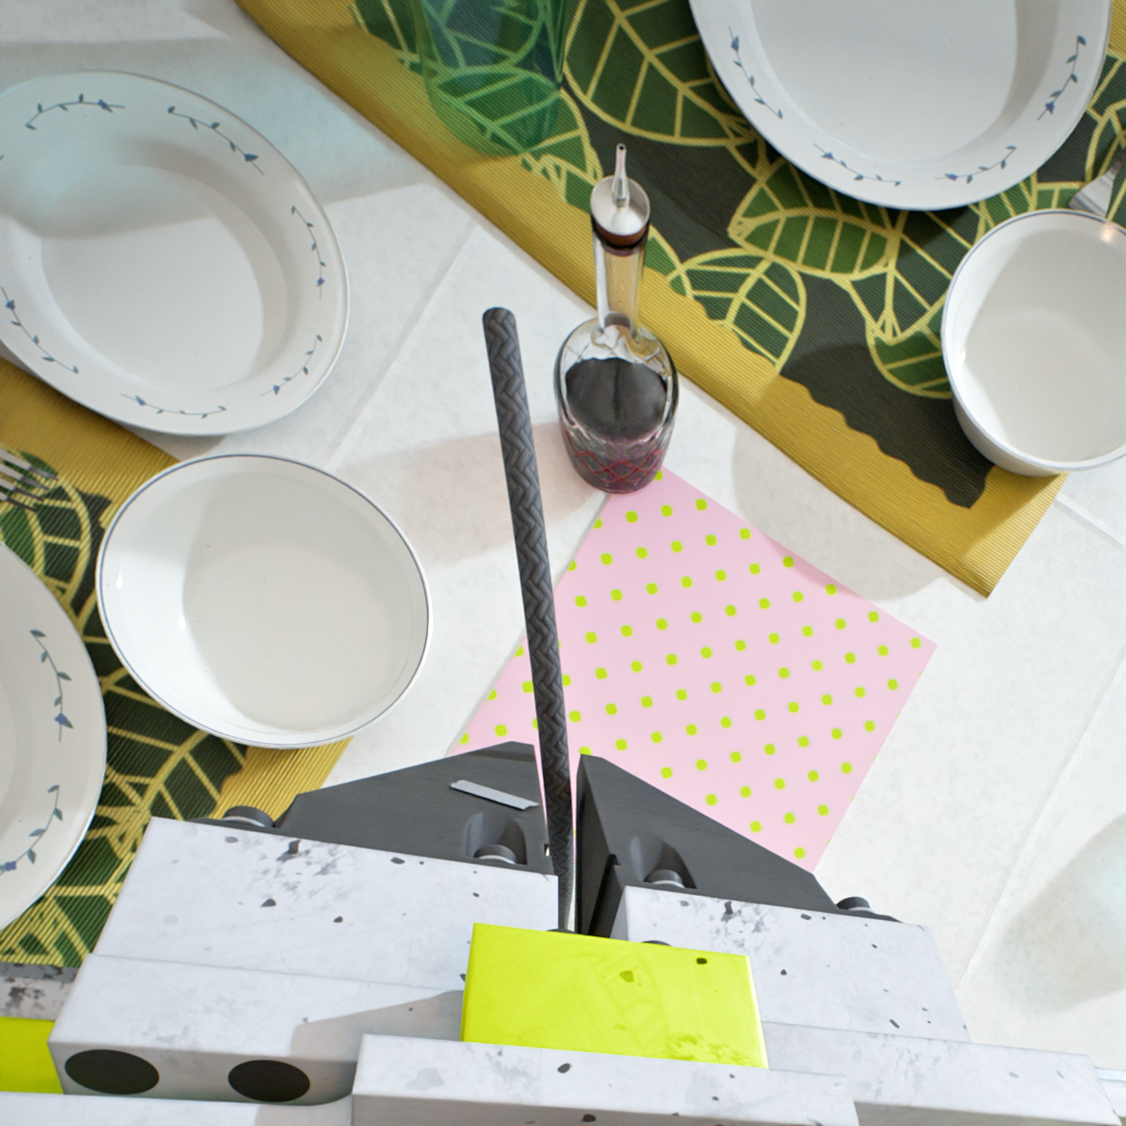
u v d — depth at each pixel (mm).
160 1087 91
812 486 620
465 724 563
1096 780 623
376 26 609
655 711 580
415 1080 79
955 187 637
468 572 576
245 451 519
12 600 515
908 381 637
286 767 541
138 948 94
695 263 623
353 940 101
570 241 612
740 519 606
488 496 584
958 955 592
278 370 560
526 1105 80
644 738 577
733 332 622
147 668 499
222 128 571
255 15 594
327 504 533
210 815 531
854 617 610
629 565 590
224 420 548
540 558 150
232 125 571
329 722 541
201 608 541
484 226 606
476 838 131
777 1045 106
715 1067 88
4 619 515
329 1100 95
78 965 511
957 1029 117
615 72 630
